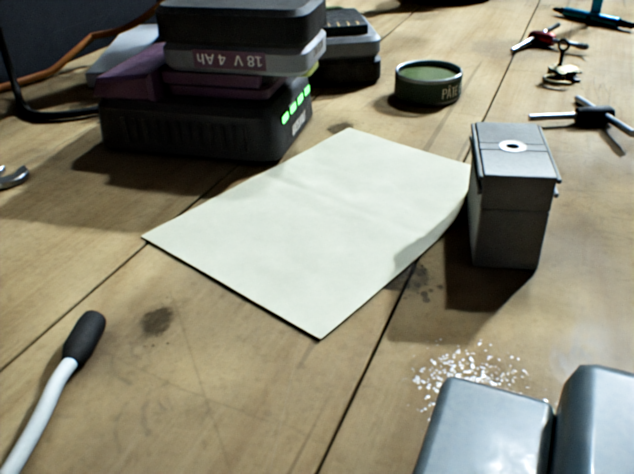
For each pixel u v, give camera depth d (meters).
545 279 0.322
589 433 0.154
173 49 0.435
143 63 0.467
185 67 0.440
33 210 0.403
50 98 0.588
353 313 0.305
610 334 0.285
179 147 0.455
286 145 0.455
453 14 0.822
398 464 0.229
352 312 0.303
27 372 0.277
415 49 0.689
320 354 0.281
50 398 0.251
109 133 0.466
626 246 0.345
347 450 0.235
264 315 0.305
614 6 0.830
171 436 0.244
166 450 0.239
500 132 0.344
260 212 0.389
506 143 0.331
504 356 0.275
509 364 0.271
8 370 0.279
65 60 0.648
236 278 0.330
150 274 0.338
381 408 0.252
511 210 0.311
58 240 0.371
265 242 0.359
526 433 0.174
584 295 0.310
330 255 0.346
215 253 0.351
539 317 0.297
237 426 0.247
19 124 0.534
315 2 0.426
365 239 0.358
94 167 0.455
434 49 0.686
